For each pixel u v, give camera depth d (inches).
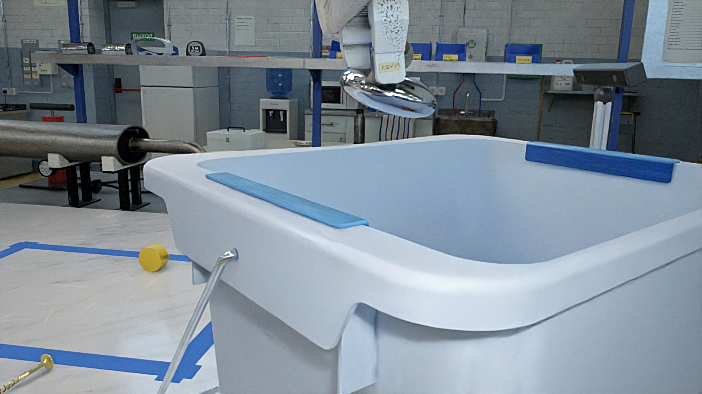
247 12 224.11
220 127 236.80
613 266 7.46
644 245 8.00
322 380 9.80
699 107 198.24
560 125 211.24
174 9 229.44
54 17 240.10
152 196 79.65
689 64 75.38
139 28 247.01
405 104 13.61
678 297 9.87
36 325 33.50
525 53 78.65
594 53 203.66
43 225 54.39
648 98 203.51
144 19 245.69
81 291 38.74
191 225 11.04
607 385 8.71
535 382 7.20
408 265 6.57
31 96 250.42
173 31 231.55
